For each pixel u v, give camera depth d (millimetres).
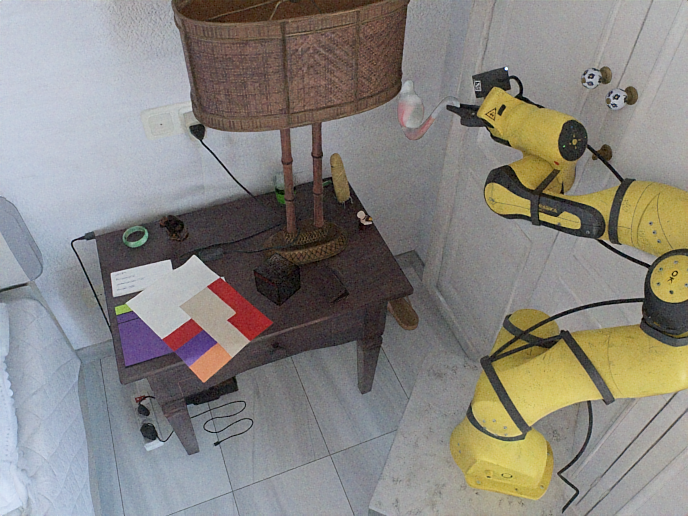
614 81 1081
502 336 1071
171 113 1435
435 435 1330
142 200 1600
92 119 1381
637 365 853
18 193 1445
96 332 1902
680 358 823
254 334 1375
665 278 800
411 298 2171
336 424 1842
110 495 1688
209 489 1704
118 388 1914
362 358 1729
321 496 1695
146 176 1550
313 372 1962
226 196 1701
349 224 1616
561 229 1022
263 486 1712
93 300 1785
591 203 968
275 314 1415
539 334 1047
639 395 879
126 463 1751
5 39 1188
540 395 956
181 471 1737
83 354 1935
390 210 2017
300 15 1207
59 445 1311
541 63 1259
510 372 984
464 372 1437
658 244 901
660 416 1206
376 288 1471
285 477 1730
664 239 888
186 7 1076
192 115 1434
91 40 1253
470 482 1250
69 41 1238
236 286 1469
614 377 878
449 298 2044
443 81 1682
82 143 1415
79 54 1264
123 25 1256
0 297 1493
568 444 1319
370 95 1164
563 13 1156
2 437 1153
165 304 1425
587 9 1094
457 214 1817
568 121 1040
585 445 1165
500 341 1063
